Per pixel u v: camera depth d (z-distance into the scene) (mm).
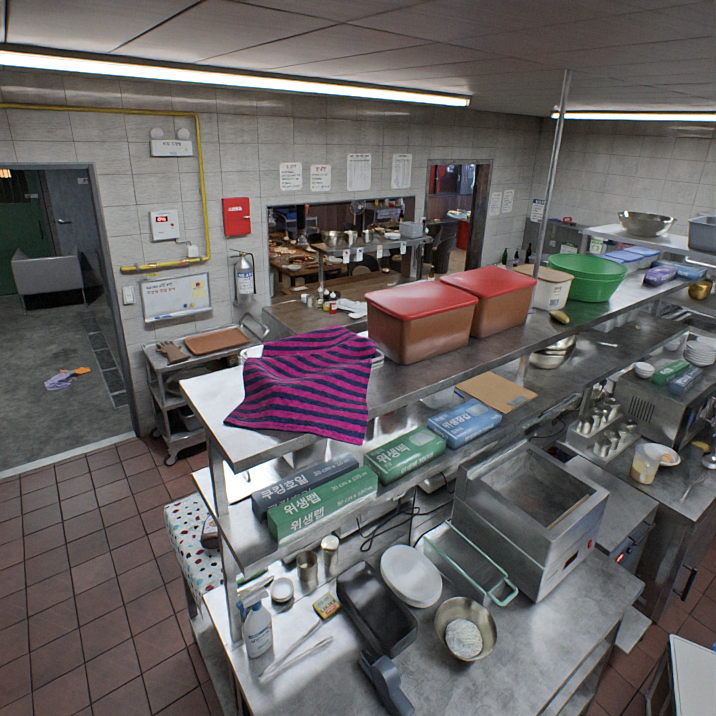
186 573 1713
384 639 1397
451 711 1280
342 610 1542
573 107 3541
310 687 1322
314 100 3669
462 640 1414
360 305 4013
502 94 2713
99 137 2872
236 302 3748
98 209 2989
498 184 5362
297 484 1282
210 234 3495
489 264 5684
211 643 2027
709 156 4213
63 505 2962
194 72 1957
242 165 3481
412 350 1403
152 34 1266
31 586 2440
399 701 1235
